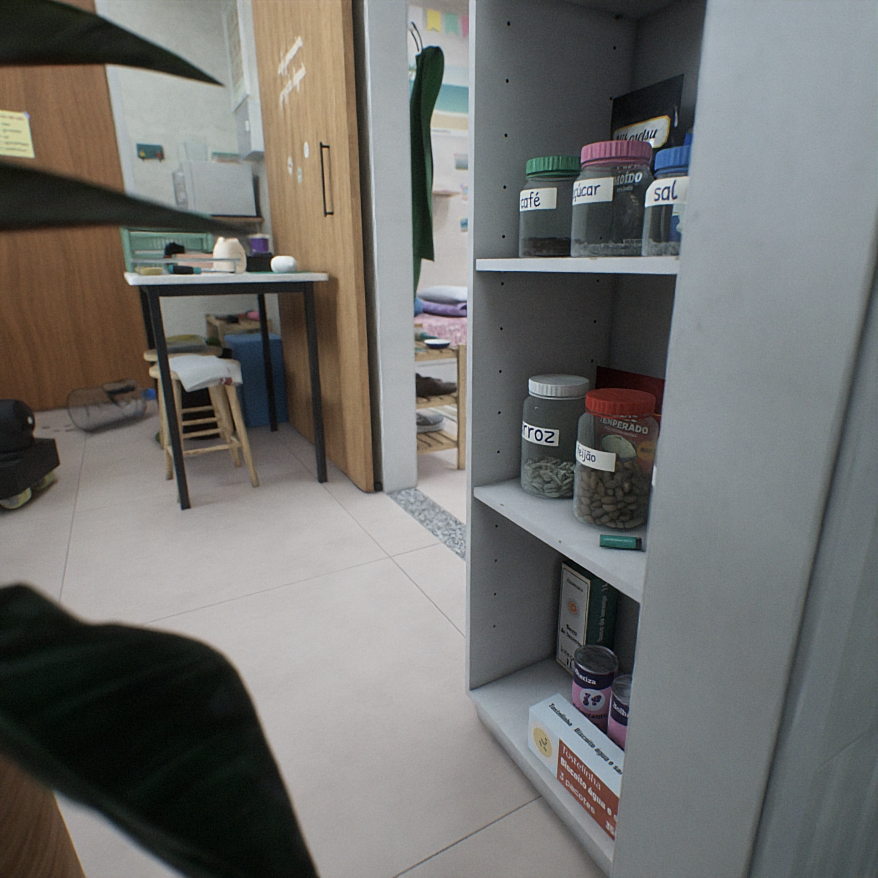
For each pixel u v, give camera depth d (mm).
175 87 3101
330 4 1638
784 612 380
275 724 1020
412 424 2007
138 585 1463
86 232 3073
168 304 3352
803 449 353
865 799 541
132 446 2573
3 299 2974
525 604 1008
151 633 268
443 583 1462
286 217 2370
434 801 873
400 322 1884
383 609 1355
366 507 1918
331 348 2102
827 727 447
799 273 340
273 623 1305
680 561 450
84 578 1498
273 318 3145
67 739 233
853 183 308
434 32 3699
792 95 328
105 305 3201
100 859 791
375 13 1605
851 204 311
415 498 1987
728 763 439
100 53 352
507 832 825
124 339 3289
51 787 178
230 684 298
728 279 380
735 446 393
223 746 288
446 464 2317
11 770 442
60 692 234
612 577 637
